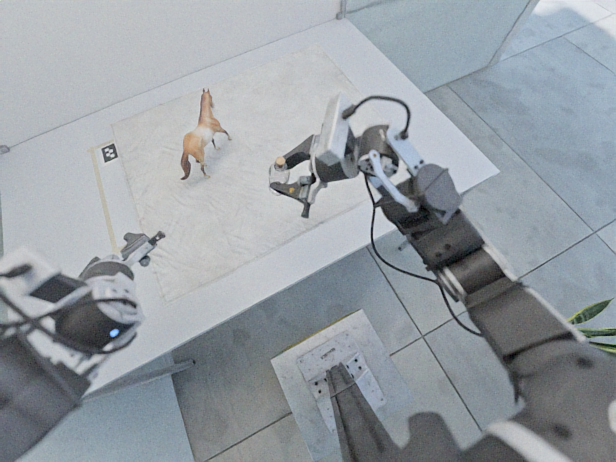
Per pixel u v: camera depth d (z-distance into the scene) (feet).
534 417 0.511
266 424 3.727
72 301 0.786
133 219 2.212
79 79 2.409
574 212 4.756
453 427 3.614
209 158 2.414
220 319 1.876
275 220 2.148
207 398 3.880
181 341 1.831
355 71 2.767
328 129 0.953
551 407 0.505
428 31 4.410
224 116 2.601
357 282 4.432
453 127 2.432
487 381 3.804
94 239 2.158
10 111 2.346
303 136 2.462
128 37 2.326
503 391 3.747
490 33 5.169
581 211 4.736
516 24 5.250
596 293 4.189
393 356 3.987
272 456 3.582
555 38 6.566
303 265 1.999
